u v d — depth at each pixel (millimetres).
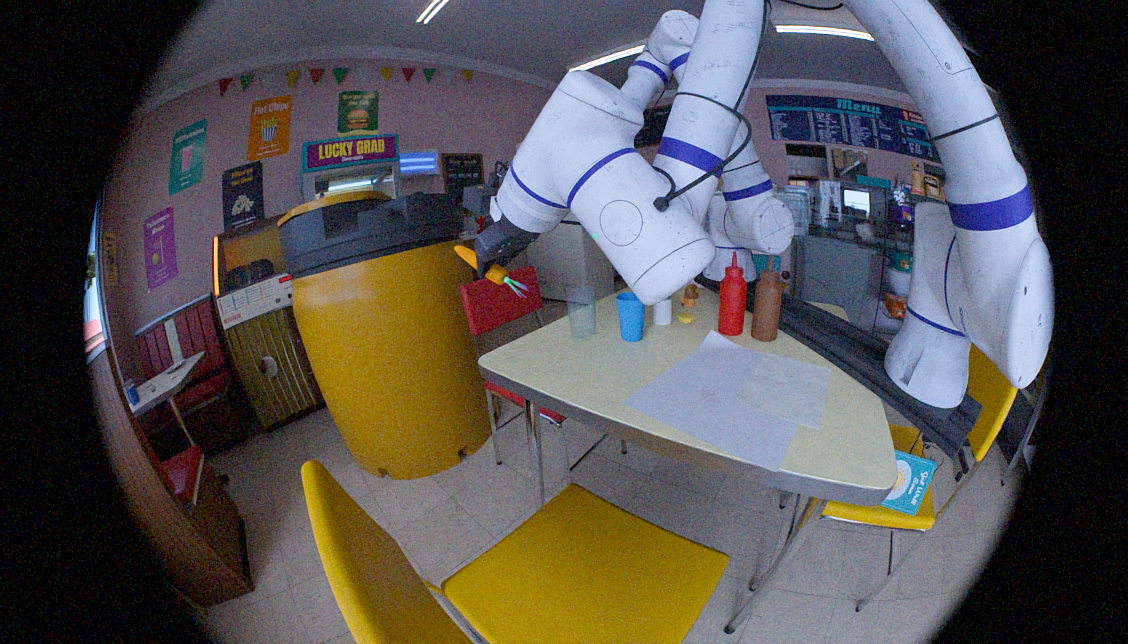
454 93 2631
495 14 1787
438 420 1188
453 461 1263
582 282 3432
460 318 1270
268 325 1322
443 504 1046
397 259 994
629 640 269
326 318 896
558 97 252
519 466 1271
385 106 2108
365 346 965
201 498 348
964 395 163
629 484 1117
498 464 1282
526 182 320
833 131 2600
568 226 3314
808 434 312
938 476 471
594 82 244
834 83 2212
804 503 795
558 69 3185
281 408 1404
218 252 1084
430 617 162
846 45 1286
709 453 336
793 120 2949
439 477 1197
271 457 1118
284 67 1139
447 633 155
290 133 1477
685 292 866
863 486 199
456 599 344
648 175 268
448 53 2315
